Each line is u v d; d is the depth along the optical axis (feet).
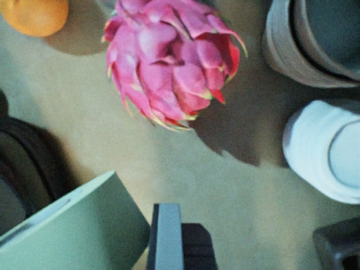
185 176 1.176
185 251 0.259
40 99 1.170
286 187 1.166
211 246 0.268
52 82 1.162
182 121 1.157
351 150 0.902
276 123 1.145
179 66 0.801
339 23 0.835
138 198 1.191
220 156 1.164
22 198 0.947
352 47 0.840
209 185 1.176
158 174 1.180
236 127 1.152
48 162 1.131
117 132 1.171
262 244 1.190
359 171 0.906
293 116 1.134
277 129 1.147
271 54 0.883
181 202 1.186
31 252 0.234
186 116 0.855
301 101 1.134
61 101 1.167
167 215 0.284
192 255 0.255
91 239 0.255
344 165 0.906
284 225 1.180
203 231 0.287
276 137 1.150
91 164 1.186
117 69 0.854
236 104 1.144
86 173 1.190
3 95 1.174
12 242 0.252
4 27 1.150
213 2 1.113
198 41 0.811
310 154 0.915
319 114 0.946
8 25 1.148
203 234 0.282
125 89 0.886
